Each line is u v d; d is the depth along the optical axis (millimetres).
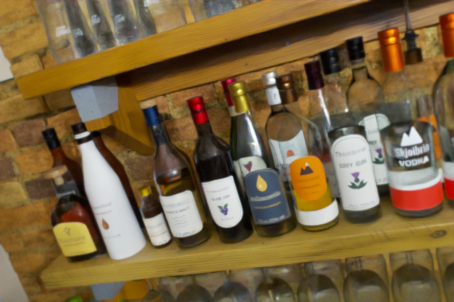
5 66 1022
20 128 1080
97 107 787
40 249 1215
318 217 726
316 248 732
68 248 892
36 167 1109
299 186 717
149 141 954
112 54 700
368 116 747
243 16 627
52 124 1051
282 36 816
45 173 860
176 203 787
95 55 709
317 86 769
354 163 686
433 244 679
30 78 751
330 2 590
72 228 872
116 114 844
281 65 865
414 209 683
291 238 754
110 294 947
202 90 925
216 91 921
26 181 1135
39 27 965
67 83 735
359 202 707
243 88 714
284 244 744
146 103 755
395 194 698
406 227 684
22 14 965
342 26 784
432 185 669
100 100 797
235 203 773
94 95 782
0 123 1088
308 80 775
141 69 910
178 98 944
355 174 692
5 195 1170
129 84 918
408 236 685
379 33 636
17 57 1019
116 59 702
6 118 1077
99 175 829
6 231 1223
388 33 626
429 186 668
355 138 674
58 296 1263
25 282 1276
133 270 850
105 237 858
